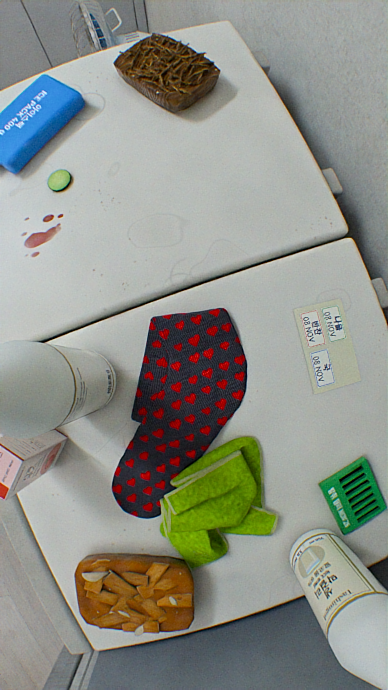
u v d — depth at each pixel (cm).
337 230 41.4
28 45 111.7
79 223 41.5
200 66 39.3
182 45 39.9
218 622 38.2
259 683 30.0
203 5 65.2
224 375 39.9
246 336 40.5
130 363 40.4
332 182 43.4
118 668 38.1
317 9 34.4
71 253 41.2
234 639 39.1
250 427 39.9
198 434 38.4
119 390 40.2
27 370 20.6
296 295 40.8
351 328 40.6
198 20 72.7
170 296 41.2
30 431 21.7
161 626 35.1
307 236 41.3
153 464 39.2
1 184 42.0
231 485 36.3
